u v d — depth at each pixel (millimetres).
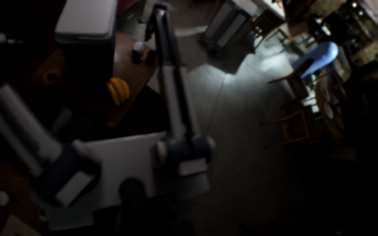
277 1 2637
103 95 915
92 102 878
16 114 297
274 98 2633
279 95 2724
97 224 881
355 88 4718
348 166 3012
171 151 394
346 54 4323
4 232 487
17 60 1052
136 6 1796
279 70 3044
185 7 2711
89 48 670
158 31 575
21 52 1054
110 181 476
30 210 581
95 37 622
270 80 2781
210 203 1631
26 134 293
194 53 2328
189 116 427
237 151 1978
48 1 1038
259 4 2518
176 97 471
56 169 294
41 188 269
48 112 1295
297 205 2020
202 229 1501
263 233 1341
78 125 1469
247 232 1634
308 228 1947
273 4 2575
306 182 2246
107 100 913
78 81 889
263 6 2514
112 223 341
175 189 535
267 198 1887
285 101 2734
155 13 640
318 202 2206
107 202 451
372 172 2715
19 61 1078
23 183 611
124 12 1631
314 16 3619
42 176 281
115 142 525
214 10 3010
